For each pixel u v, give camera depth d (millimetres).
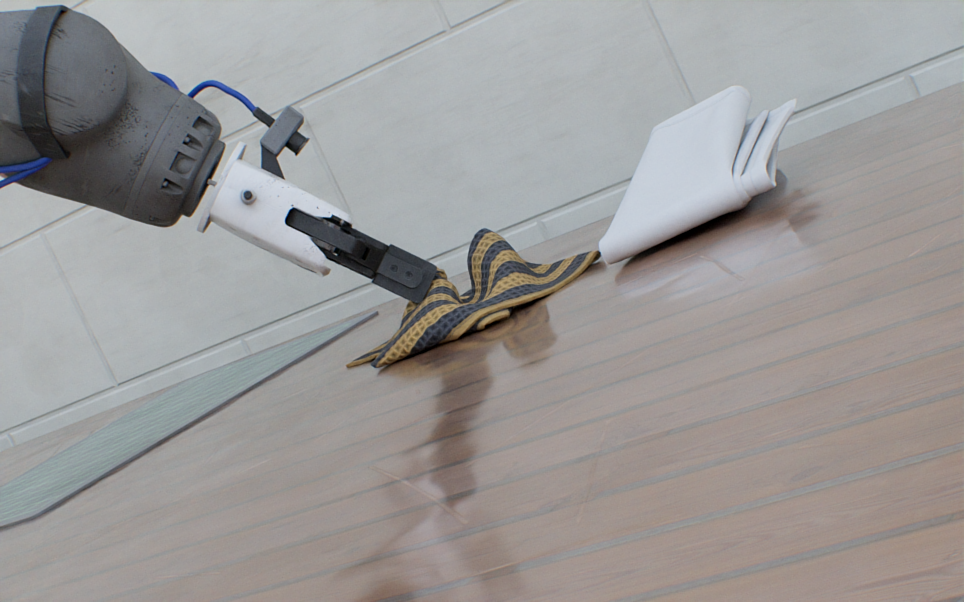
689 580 609
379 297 2043
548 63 1862
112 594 1036
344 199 2023
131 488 1419
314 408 1392
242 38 2017
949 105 1430
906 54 1694
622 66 1827
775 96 1765
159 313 2192
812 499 633
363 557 852
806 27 1729
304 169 2035
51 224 2226
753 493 672
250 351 2148
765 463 703
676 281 1207
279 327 2118
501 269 1441
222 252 2121
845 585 539
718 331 987
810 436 710
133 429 1793
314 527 967
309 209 1422
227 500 1169
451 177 1954
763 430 751
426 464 996
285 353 1836
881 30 1697
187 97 1449
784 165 1528
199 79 2060
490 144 1921
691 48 1788
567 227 1911
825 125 1751
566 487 808
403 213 1995
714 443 766
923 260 924
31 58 1352
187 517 1175
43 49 1352
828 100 1742
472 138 1928
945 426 643
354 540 895
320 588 830
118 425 1894
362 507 962
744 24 1756
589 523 734
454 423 1075
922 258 930
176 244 2148
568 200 1901
